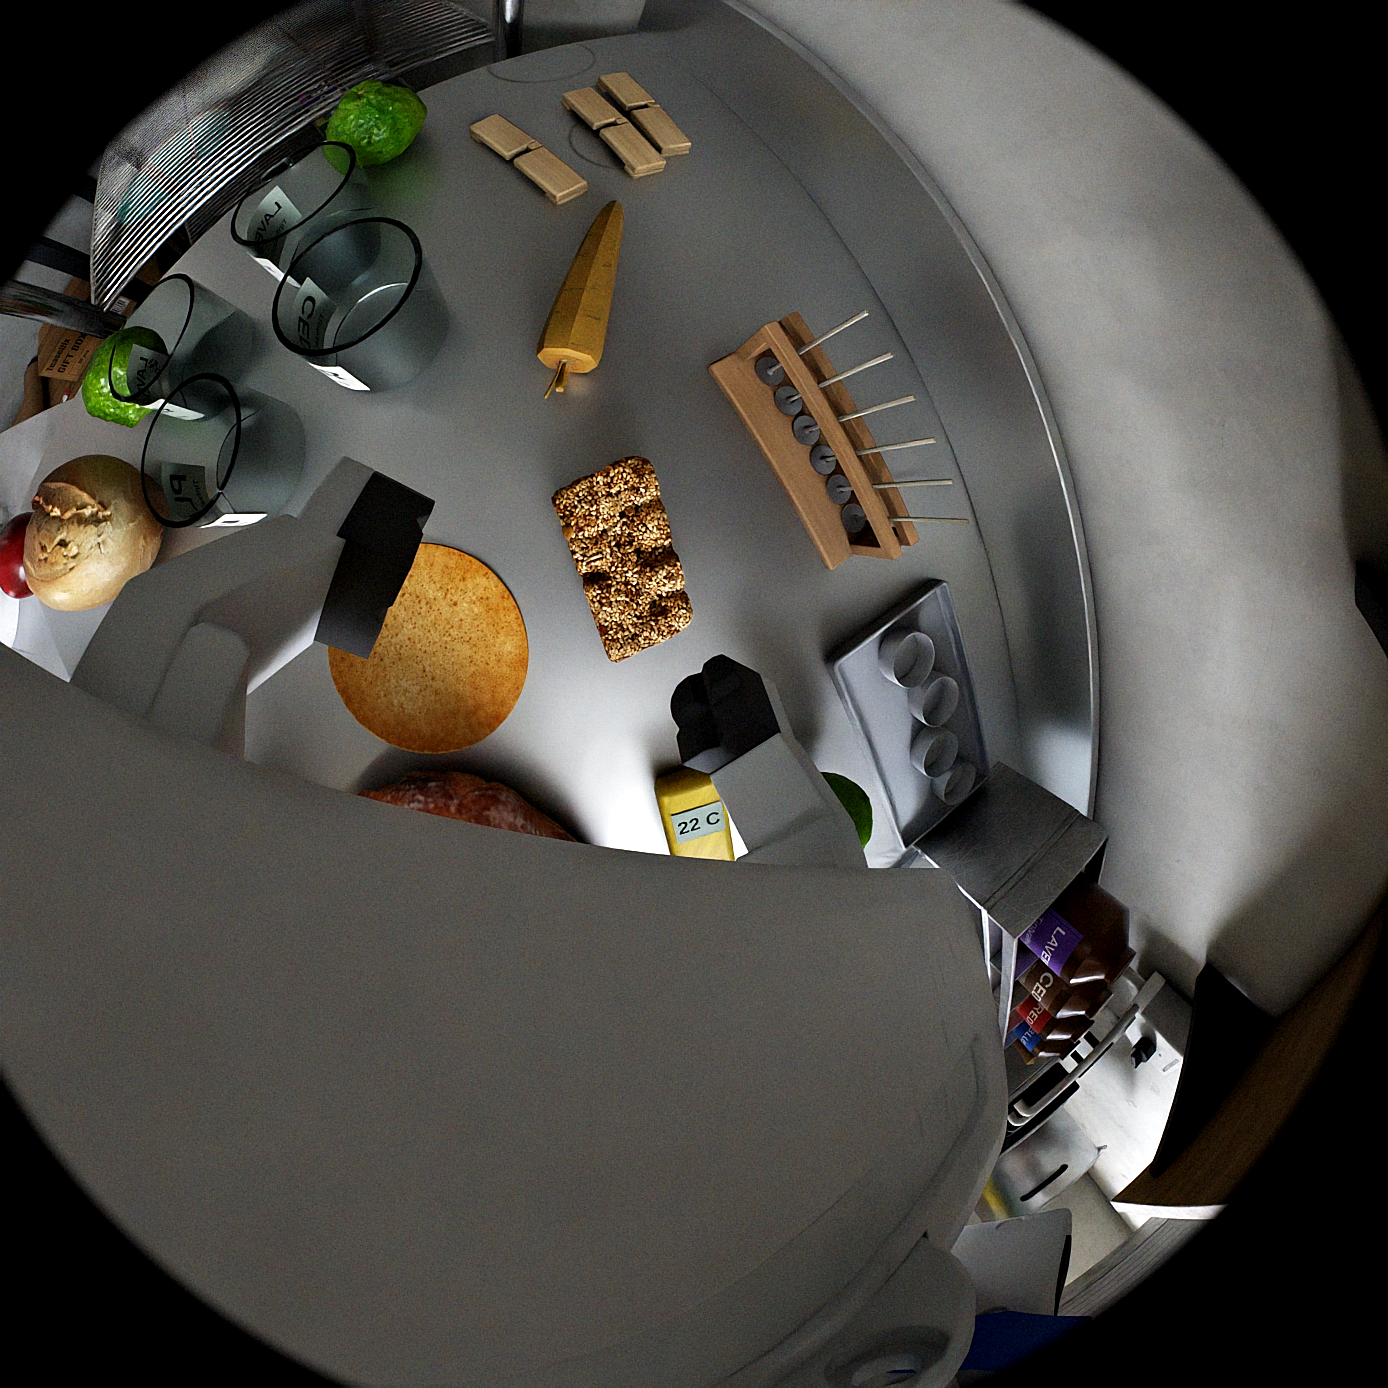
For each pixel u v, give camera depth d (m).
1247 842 0.129
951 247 0.151
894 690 0.312
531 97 0.133
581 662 0.263
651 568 0.235
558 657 0.259
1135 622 0.204
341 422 0.193
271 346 0.163
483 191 0.162
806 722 0.307
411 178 0.145
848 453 0.210
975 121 0.071
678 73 0.138
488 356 0.201
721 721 0.087
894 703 0.315
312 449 0.193
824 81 0.097
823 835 0.076
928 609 0.299
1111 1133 0.326
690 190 0.185
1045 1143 0.315
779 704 0.094
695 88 0.147
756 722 0.083
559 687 0.264
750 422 0.234
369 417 0.196
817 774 0.088
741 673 0.090
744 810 0.092
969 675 0.315
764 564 0.269
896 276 0.201
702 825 0.286
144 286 0.301
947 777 0.333
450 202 0.160
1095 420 0.160
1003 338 0.170
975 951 0.080
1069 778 0.321
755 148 0.176
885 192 0.151
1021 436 0.207
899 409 0.255
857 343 0.237
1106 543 0.201
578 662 0.263
